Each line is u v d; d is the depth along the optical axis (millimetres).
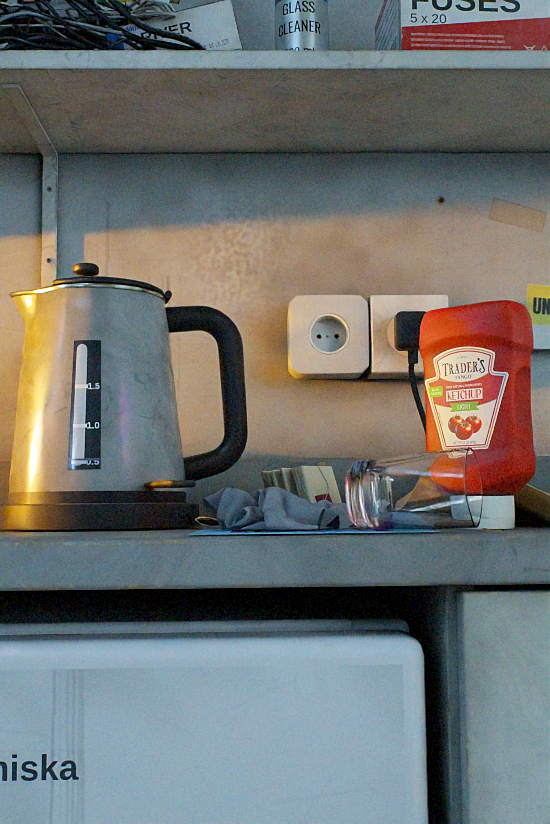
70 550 557
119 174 1092
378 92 938
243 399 917
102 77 899
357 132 1037
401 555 561
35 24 922
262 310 1081
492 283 1089
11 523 816
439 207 1096
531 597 564
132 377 839
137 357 846
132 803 560
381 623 637
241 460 1044
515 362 704
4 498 1035
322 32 995
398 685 570
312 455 1066
